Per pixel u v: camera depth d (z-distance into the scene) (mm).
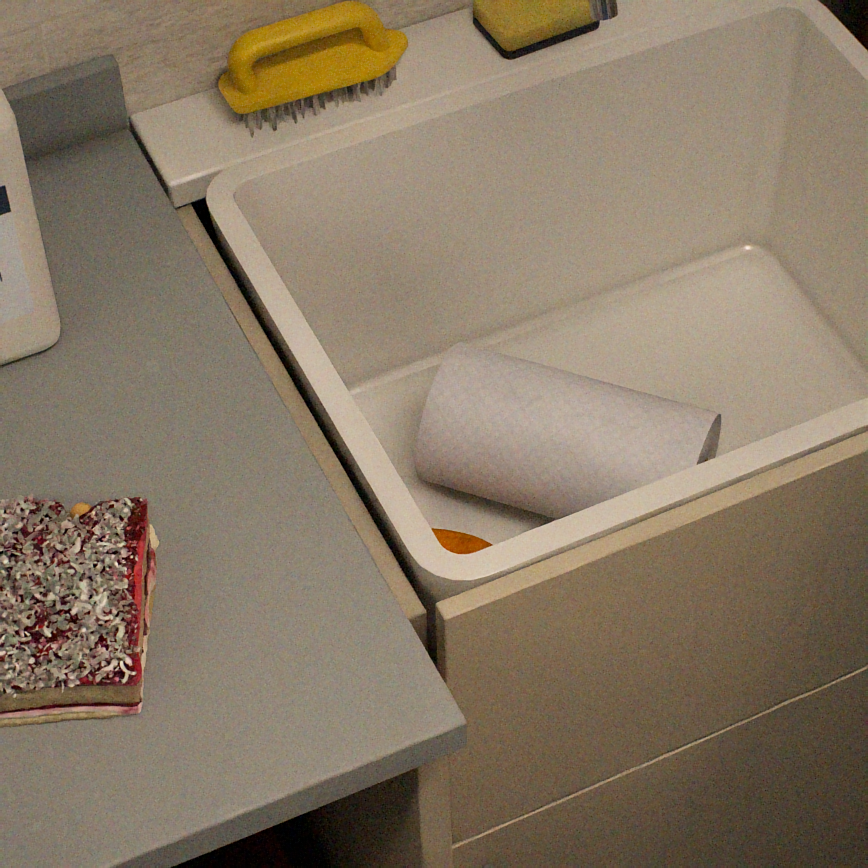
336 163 1739
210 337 1599
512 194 1853
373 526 1522
